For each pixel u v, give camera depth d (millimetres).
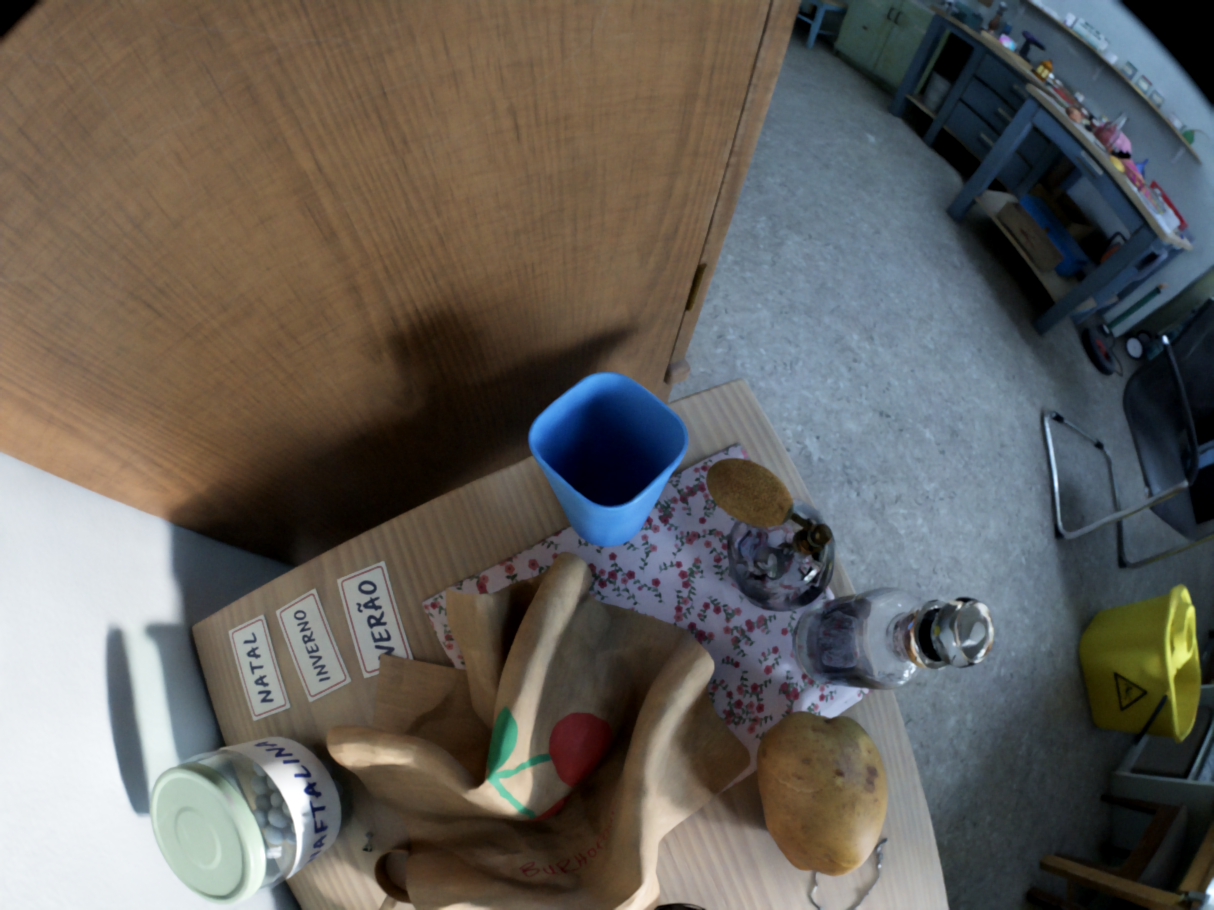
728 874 286
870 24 1244
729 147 217
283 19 68
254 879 174
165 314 166
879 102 1583
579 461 296
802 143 1430
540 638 254
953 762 1044
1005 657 1089
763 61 151
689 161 224
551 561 318
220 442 284
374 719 302
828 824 224
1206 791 477
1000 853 986
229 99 89
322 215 173
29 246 74
